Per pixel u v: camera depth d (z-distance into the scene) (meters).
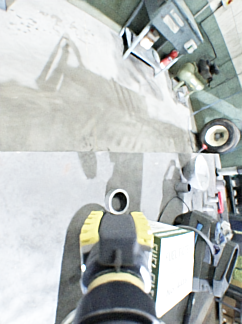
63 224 0.188
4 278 0.130
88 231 0.119
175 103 2.485
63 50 1.096
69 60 1.124
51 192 0.185
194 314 0.394
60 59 1.066
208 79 2.360
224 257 0.224
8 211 0.148
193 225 0.310
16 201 0.155
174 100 2.480
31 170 0.172
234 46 1.974
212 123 2.400
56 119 0.980
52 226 0.178
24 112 0.840
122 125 1.434
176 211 0.394
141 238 0.111
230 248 0.231
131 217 0.083
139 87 1.773
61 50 1.083
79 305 0.051
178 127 2.377
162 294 0.125
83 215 0.210
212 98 2.704
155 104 1.973
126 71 1.643
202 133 2.575
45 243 0.168
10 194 0.152
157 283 0.125
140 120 1.659
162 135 1.950
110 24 1.546
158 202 0.342
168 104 2.272
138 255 0.079
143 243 0.103
